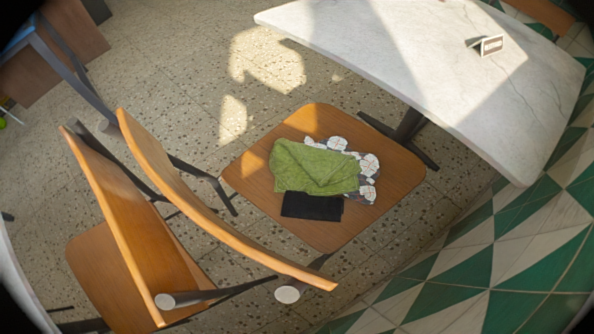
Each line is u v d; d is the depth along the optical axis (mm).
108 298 548
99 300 542
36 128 1351
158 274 287
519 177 384
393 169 704
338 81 1403
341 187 653
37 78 1332
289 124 765
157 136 1277
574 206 342
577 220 301
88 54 1539
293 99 1352
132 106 1370
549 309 192
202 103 1356
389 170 703
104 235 628
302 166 657
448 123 429
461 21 581
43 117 1389
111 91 1437
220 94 1378
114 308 536
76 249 604
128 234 284
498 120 433
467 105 446
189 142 1257
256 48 1537
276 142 688
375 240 1056
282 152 682
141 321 526
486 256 497
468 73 484
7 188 1153
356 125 762
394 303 629
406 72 478
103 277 574
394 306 606
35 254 983
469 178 1161
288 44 1548
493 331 238
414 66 486
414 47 514
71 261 587
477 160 1199
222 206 1123
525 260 349
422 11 592
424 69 483
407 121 1024
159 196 693
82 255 598
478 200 1019
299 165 665
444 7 614
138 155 310
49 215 1088
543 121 435
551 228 361
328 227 643
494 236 563
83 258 594
